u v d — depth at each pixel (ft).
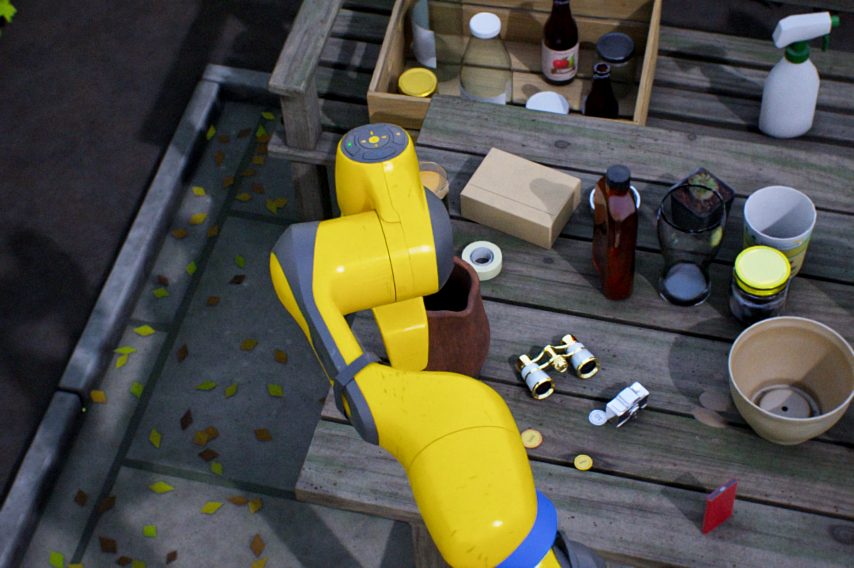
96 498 10.473
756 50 10.463
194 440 10.685
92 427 10.785
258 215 11.773
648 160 8.674
